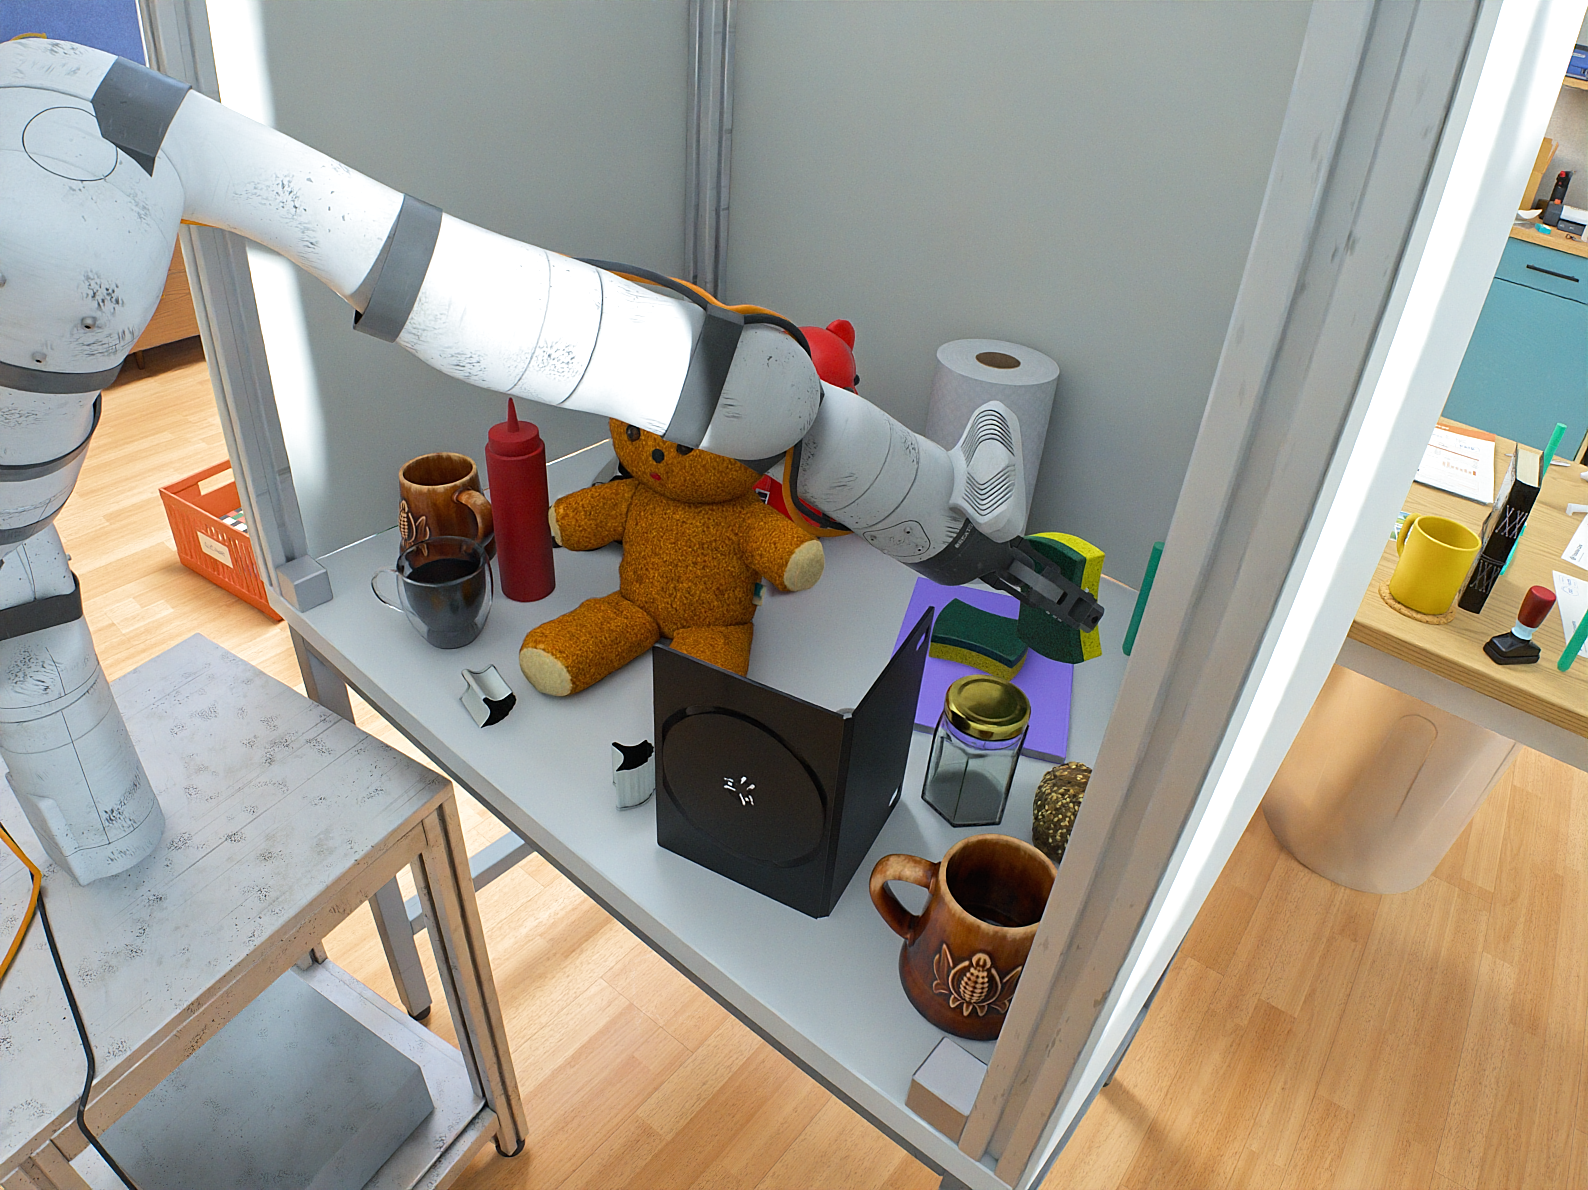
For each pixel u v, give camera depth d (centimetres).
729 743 63.4
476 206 99.0
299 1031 108.7
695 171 118.9
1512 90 29.3
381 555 102.2
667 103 113.0
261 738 88.9
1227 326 89.4
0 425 38.6
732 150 118.7
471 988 100.0
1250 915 163.7
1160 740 36.1
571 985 145.0
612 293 45.0
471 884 94.4
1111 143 89.5
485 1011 105.4
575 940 151.8
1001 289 103.2
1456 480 143.5
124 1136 95.2
